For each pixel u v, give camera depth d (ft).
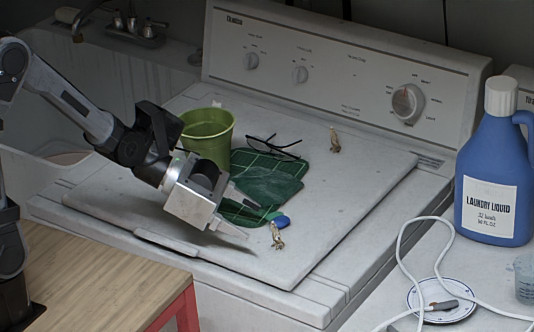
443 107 7.053
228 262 6.090
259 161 6.889
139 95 8.832
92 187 6.664
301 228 6.327
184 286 5.828
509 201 6.130
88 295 5.715
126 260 5.959
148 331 5.615
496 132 5.979
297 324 5.956
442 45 7.126
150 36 8.775
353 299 6.110
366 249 6.303
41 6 9.593
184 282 5.819
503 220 6.208
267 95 7.696
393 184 6.761
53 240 6.105
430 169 6.997
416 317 5.817
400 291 5.994
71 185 6.830
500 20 7.313
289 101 7.618
